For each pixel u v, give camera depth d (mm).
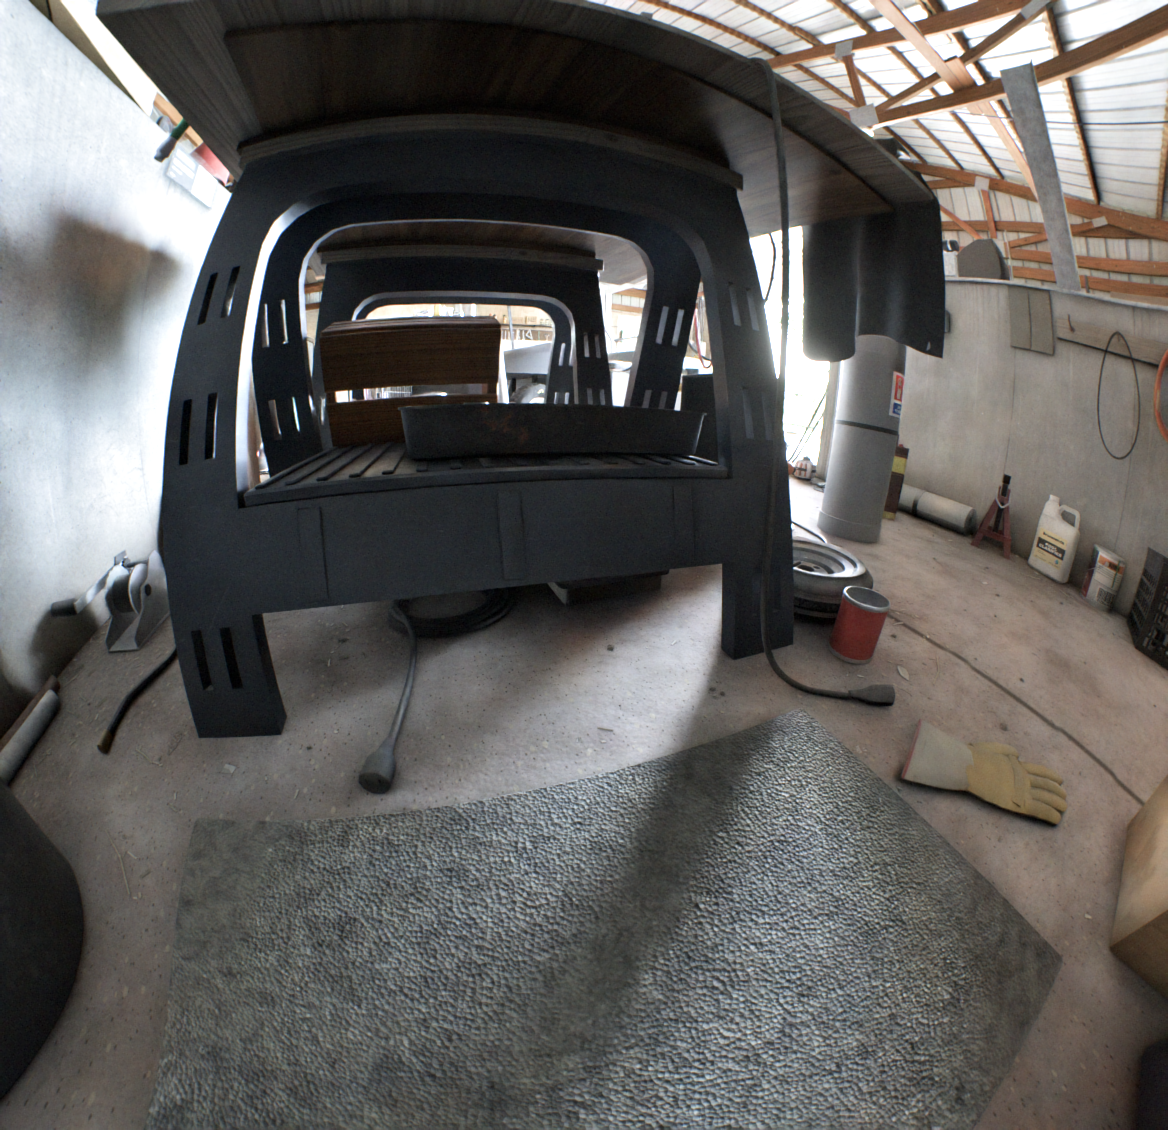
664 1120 82
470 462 443
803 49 1189
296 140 240
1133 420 488
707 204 457
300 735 355
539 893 235
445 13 114
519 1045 132
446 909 215
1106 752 244
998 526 1146
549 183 381
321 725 374
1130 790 164
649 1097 99
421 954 181
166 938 107
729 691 473
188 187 367
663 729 414
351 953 167
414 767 345
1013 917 134
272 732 346
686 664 523
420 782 330
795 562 684
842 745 364
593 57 219
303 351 495
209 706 317
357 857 238
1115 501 654
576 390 1031
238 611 327
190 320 260
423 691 447
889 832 260
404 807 302
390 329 556
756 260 4800
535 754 375
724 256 473
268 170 245
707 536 499
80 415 325
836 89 1700
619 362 3429
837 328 697
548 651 539
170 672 392
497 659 516
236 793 269
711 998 162
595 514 447
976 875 191
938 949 146
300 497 343
